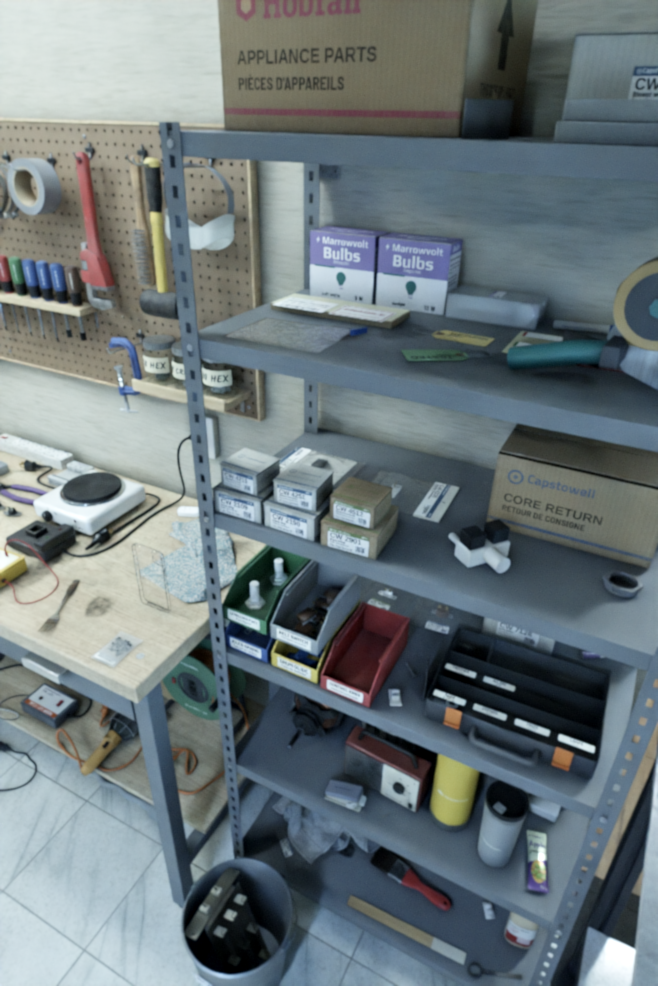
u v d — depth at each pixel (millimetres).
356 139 743
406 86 782
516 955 1508
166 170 876
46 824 1909
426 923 1564
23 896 1732
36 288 1646
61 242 1581
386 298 1171
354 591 1308
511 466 1061
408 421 1379
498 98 861
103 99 1376
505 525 1031
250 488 1111
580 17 941
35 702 1990
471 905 1602
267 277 1383
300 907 1722
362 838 1712
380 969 1599
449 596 981
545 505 1064
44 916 1690
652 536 1002
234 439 1641
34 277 1632
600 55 721
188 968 1593
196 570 1502
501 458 1063
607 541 1041
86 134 1405
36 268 1601
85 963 1598
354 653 1315
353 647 1330
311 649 1209
